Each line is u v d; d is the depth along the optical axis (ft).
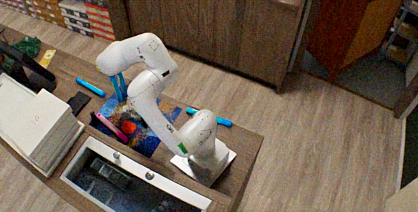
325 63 8.134
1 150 6.644
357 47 7.599
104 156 2.807
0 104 3.115
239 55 7.620
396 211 5.294
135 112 3.932
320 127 7.422
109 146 2.878
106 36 8.891
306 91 8.137
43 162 2.517
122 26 8.625
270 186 6.453
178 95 7.934
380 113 7.738
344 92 8.166
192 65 8.606
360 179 6.515
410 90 6.891
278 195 6.321
